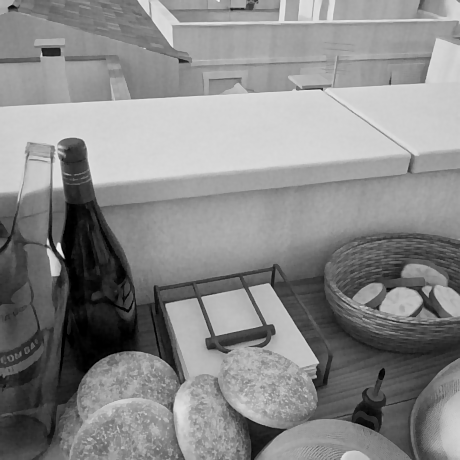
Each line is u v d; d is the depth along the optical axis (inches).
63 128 26.99
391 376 23.66
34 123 27.48
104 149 24.77
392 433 21.00
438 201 29.66
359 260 28.64
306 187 26.21
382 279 29.58
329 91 34.74
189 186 22.93
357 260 28.56
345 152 25.52
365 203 28.07
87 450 16.48
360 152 25.59
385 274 29.53
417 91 35.35
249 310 25.36
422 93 34.97
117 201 22.30
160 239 25.43
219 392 18.99
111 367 20.03
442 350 25.23
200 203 24.87
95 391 18.94
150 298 27.52
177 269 26.89
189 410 17.37
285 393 18.39
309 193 26.50
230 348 23.06
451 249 28.57
